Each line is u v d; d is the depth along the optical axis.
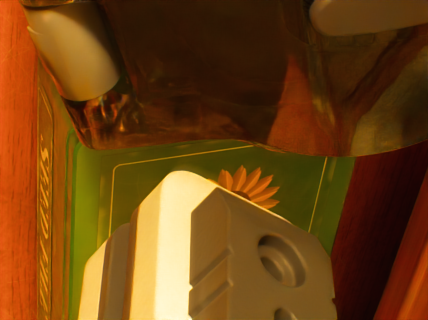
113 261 0.114
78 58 0.163
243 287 0.097
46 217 0.470
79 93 0.169
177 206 0.110
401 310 0.535
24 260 0.519
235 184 0.430
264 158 0.427
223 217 0.103
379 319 0.557
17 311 0.542
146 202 0.112
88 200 0.406
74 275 0.430
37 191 0.484
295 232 0.110
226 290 0.095
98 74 0.167
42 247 0.493
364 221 0.602
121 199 0.411
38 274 0.516
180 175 0.114
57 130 0.419
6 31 0.429
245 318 0.094
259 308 0.096
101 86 0.169
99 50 0.165
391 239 0.623
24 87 0.451
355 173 0.571
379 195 0.591
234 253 0.099
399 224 0.616
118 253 0.115
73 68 0.165
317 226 0.468
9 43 0.433
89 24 0.161
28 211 0.499
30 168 0.482
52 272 0.478
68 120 0.400
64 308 0.453
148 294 0.101
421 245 0.509
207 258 0.102
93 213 0.411
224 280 0.097
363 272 0.634
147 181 0.410
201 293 0.100
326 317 0.102
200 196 0.113
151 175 0.409
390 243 0.625
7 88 0.448
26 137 0.469
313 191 0.452
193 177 0.115
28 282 0.531
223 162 0.419
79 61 0.164
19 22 0.429
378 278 0.644
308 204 0.456
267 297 0.098
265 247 0.106
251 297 0.096
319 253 0.108
